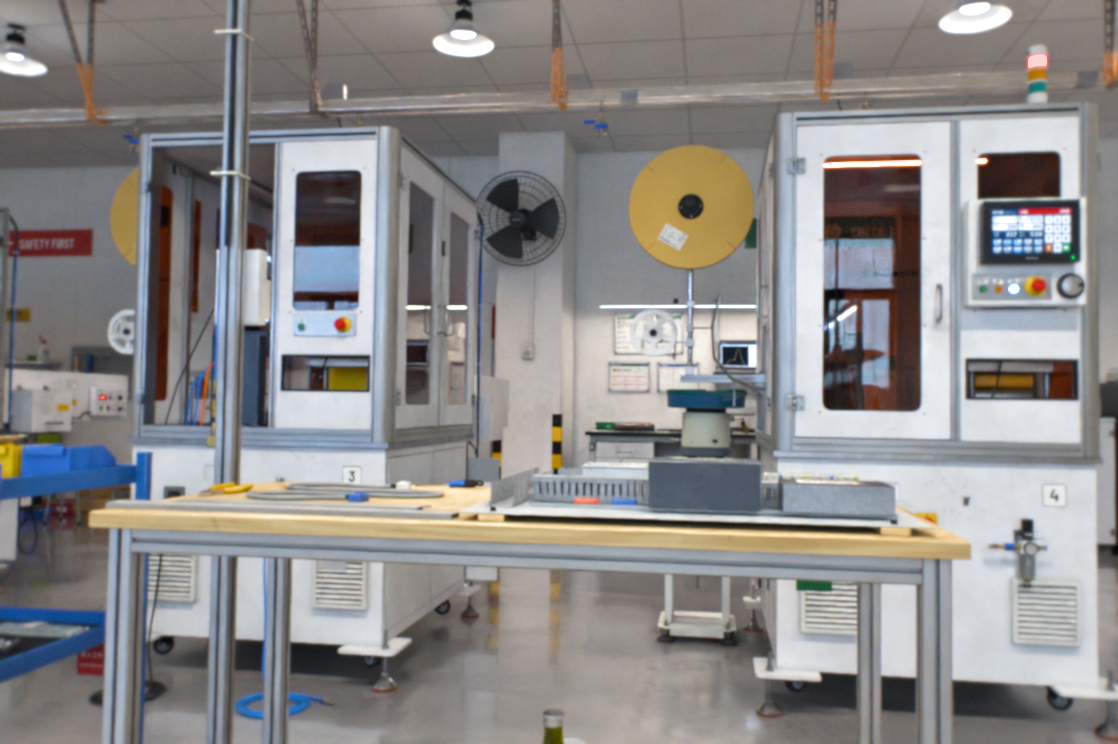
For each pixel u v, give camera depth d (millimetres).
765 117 6638
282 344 3328
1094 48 5315
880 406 3008
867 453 3004
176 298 3704
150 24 5163
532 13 4938
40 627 2018
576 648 3783
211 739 1932
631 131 7017
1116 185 6978
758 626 4118
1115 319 6943
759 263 4095
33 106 6642
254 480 3344
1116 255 6959
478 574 4327
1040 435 2923
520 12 4928
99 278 8252
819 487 1381
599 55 5513
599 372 7527
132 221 4141
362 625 3261
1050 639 2909
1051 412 2921
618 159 7571
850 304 3038
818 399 3029
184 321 3747
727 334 7380
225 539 1444
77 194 8317
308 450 3317
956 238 2988
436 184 3776
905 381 3002
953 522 2971
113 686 1466
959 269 2982
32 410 4956
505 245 6587
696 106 6417
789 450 3039
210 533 1448
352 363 3399
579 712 2992
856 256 3041
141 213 3434
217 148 3472
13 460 1929
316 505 1516
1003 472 2953
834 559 1302
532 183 7028
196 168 3774
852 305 3034
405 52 5511
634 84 5998
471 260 4332
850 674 3470
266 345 3758
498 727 2842
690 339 3805
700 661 3616
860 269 3037
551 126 6921
